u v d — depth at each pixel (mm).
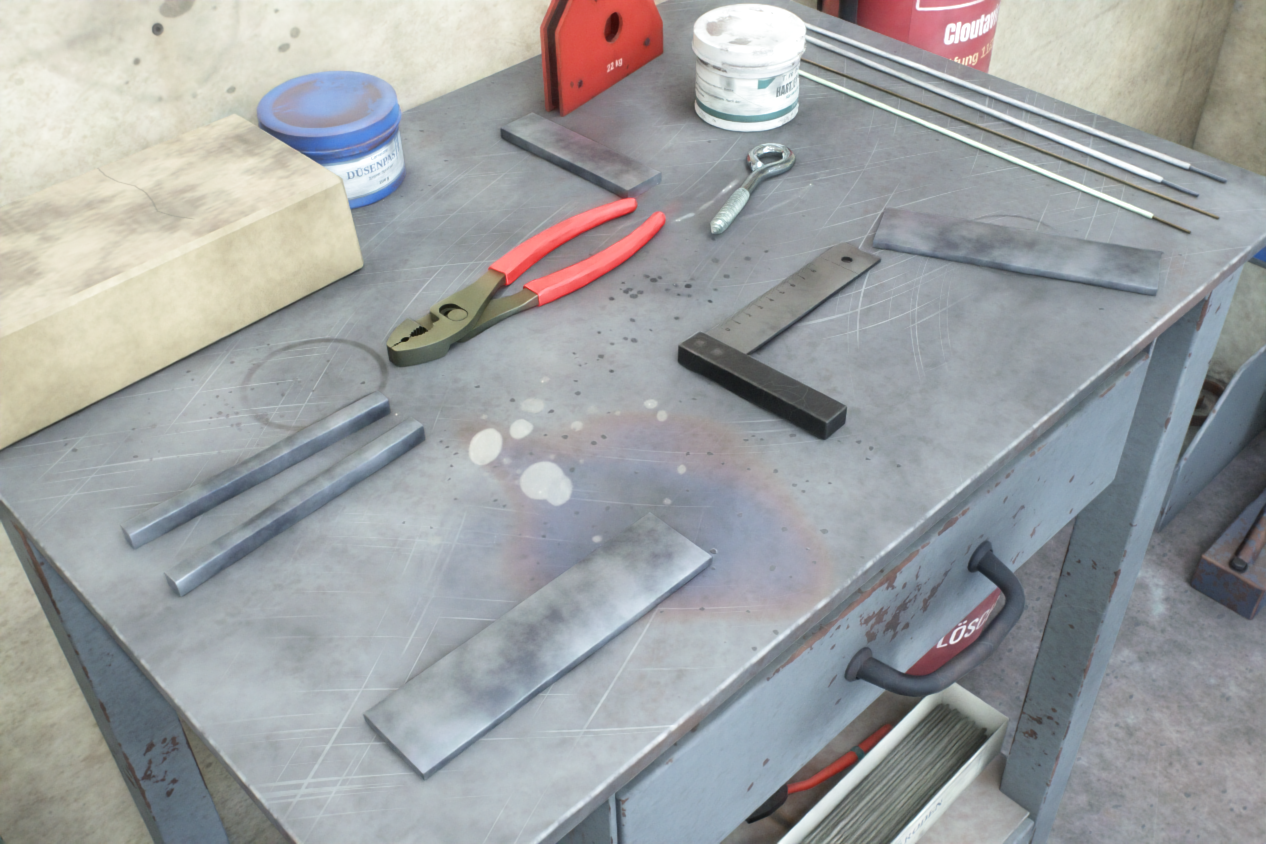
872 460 634
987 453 636
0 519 812
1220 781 1470
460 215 811
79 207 705
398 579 582
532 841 482
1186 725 1528
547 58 887
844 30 1001
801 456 637
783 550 590
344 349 710
